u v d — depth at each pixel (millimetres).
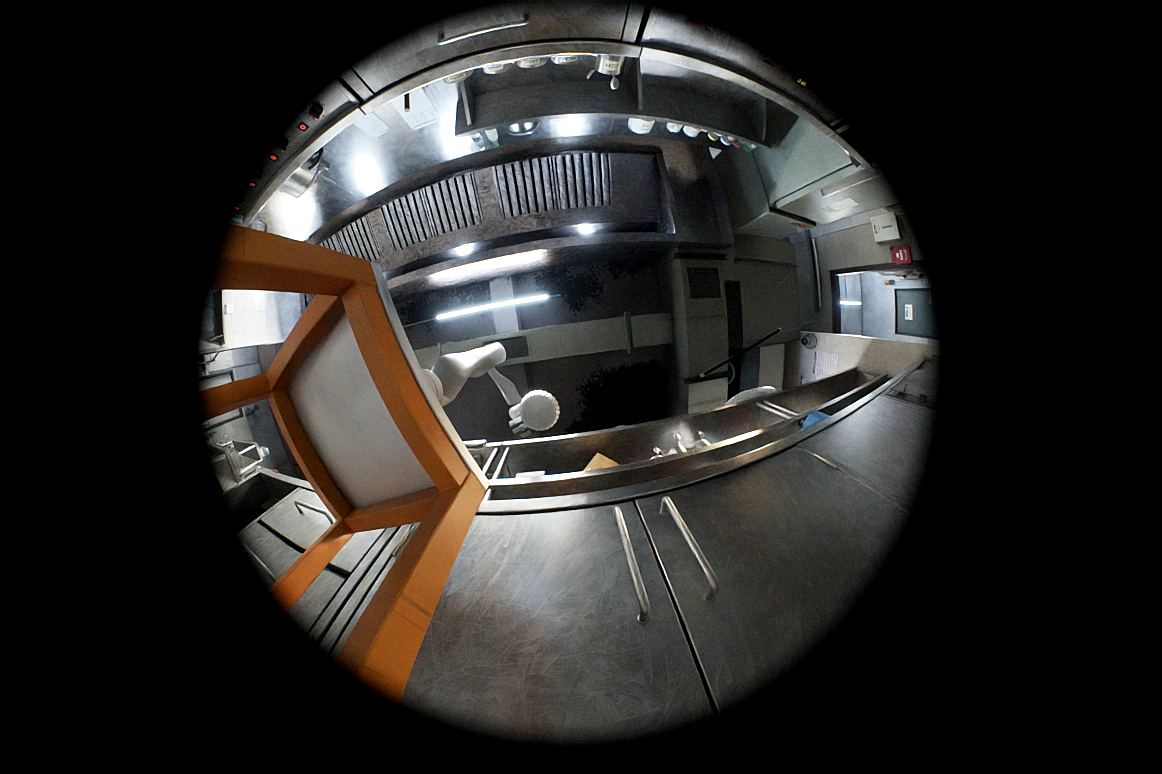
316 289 119
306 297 1379
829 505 211
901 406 282
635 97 687
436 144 961
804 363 1877
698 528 296
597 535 330
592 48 217
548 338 2005
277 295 1629
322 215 1038
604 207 1632
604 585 235
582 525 357
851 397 812
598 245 1496
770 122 641
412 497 215
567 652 146
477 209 1538
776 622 104
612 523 351
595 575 254
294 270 84
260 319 1368
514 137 1103
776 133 657
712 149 1929
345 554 237
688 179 1479
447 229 1600
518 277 2260
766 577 168
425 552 116
